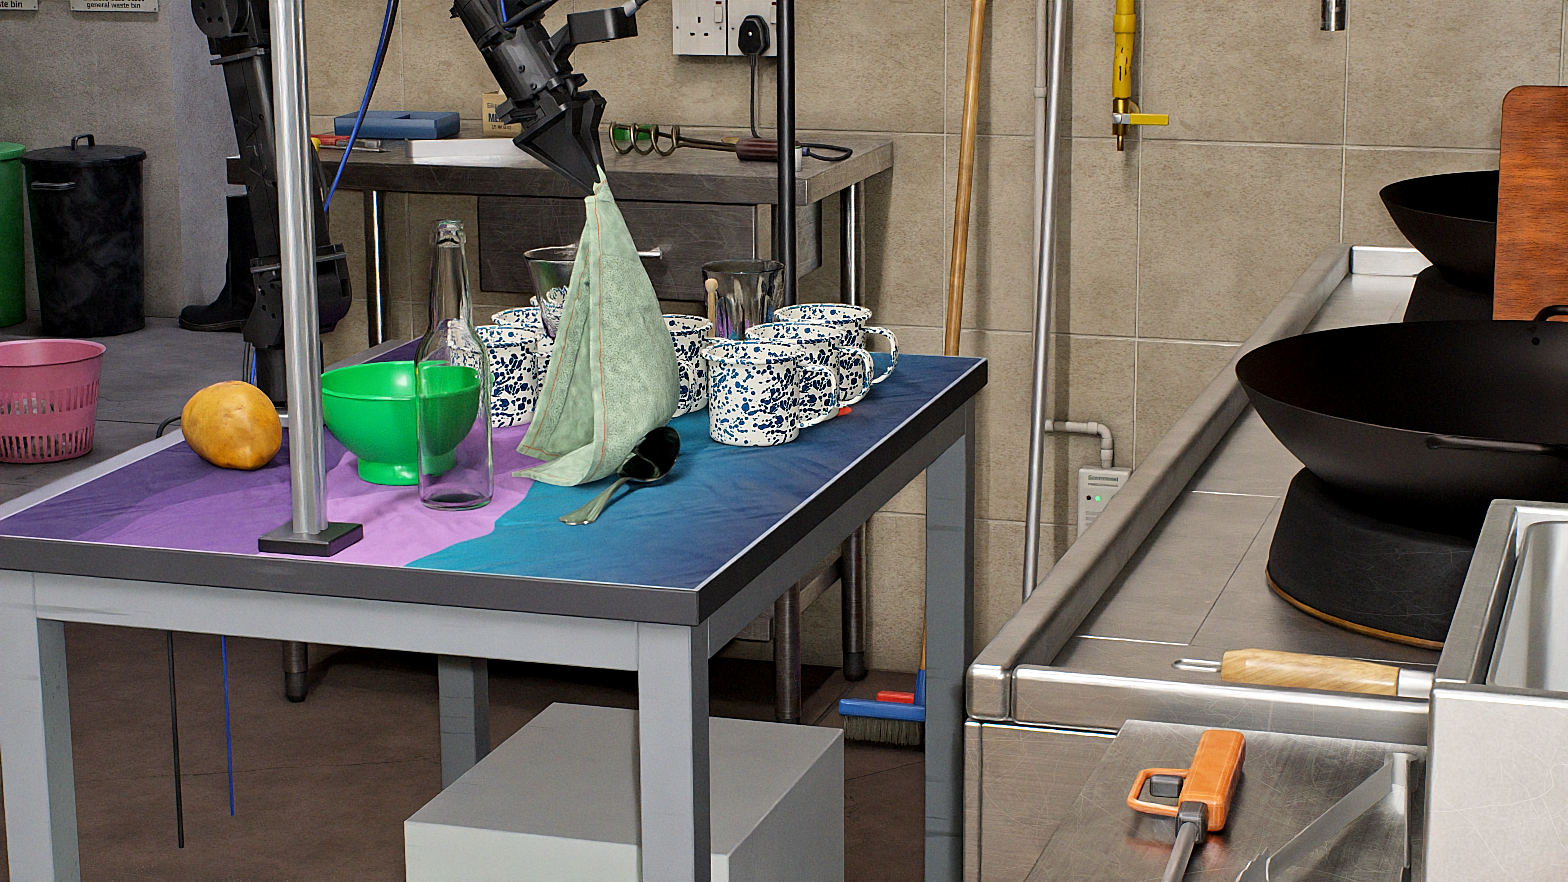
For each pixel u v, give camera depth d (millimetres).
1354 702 1750
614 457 2357
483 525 2245
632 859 2583
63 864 2305
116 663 4679
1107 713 1799
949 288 4253
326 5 4652
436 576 2118
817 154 4241
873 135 4418
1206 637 1999
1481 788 938
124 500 2334
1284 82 4210
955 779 2939
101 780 4125
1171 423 4372
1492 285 2899
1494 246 2836
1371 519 2026
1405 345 2289
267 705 4457
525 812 2666
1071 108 4315
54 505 2319
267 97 2548
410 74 4632
